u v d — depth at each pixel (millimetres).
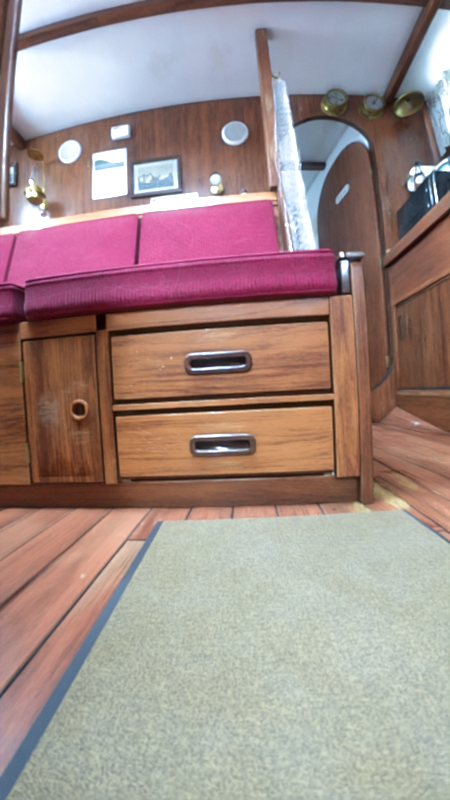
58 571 323
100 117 1535
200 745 137
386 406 1479
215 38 1167
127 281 474
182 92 1438
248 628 219
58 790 115
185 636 214
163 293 468
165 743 138
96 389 499
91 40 1124
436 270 1075
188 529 398
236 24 1106
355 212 1655
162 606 248
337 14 1043
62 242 1152
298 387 471
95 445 502
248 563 309
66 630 234
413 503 456
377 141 1431
